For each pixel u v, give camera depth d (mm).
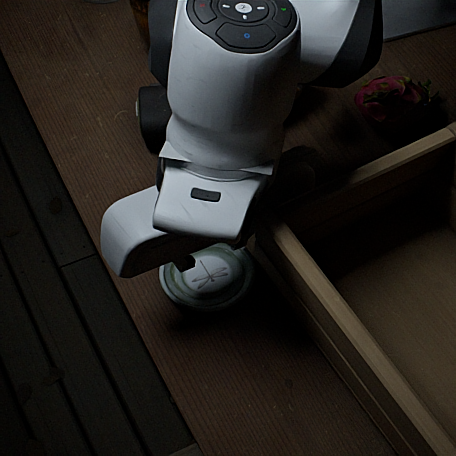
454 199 639
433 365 612
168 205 455
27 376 1304
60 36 811
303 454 591
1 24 813
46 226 1471
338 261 658
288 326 651
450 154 598
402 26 853
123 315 1384
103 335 1359
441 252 672
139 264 527
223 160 454
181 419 1291
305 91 798
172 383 614
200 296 650
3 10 824
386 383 461
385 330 626
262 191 492
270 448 592
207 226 450
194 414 602
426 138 568
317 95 796
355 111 789
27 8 829
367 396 543
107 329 1366
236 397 613
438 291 650
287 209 523
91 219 692
